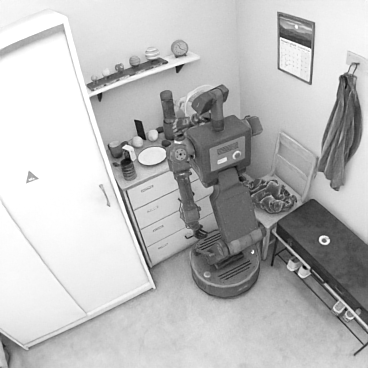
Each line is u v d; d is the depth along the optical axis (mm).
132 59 1814
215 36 2130
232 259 2198
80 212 1658
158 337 2107
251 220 1778
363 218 1892
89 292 2082
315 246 1889
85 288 2036
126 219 1818
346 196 1970
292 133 2215
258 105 2426
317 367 1788
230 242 1760
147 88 2116
